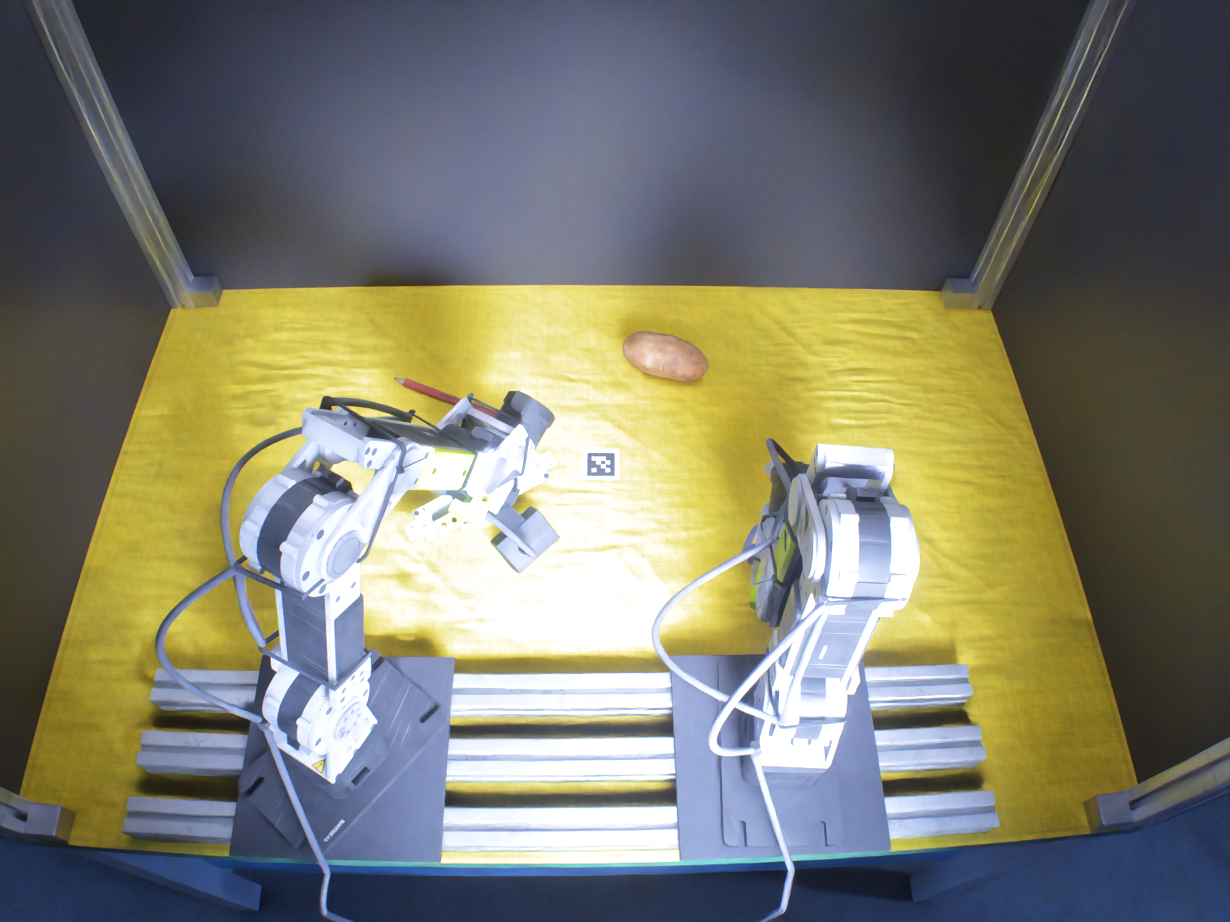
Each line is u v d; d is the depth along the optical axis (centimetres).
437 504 106.0
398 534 114.7
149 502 116.0
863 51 106.4
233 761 93.4
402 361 130.9
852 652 76.9
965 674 101.9
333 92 109.4
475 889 158.3
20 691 94.9
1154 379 97.0
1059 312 118.9
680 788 93.3
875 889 160.0
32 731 96.8
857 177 123.3
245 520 65.5
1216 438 86.0
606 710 100.9
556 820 91.5
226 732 99.1
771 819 86.1
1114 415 105.7
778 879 160.9
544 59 106.9
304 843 88.4
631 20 102.7
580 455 122.5
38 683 98.7
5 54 88.6
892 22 102.9
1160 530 96.0
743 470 121.9
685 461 122.5
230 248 131.0
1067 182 115.0
